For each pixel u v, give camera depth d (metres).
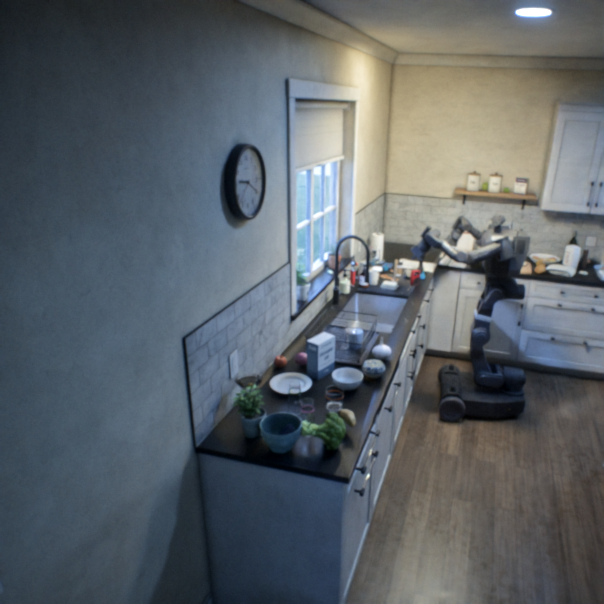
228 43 1.882
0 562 1.211
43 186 1.187
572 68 4.253
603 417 4.065
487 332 3.823
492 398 3.926
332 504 1.991
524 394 4.340
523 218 4.784
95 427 1.466
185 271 1.808
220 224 2.002
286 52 2.382
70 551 1.435
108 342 1.471
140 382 1.642
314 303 3.285
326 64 2.928
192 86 1.701
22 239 1.152
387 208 5.061
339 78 3.191
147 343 1.650
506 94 4.450
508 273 3.605
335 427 2.007
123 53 1.377
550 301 4.403
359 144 3.867
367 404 2.374
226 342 2.169
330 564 2.114
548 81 4.337
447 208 4.920
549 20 2.535
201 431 2.061
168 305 1.735
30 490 1.269
